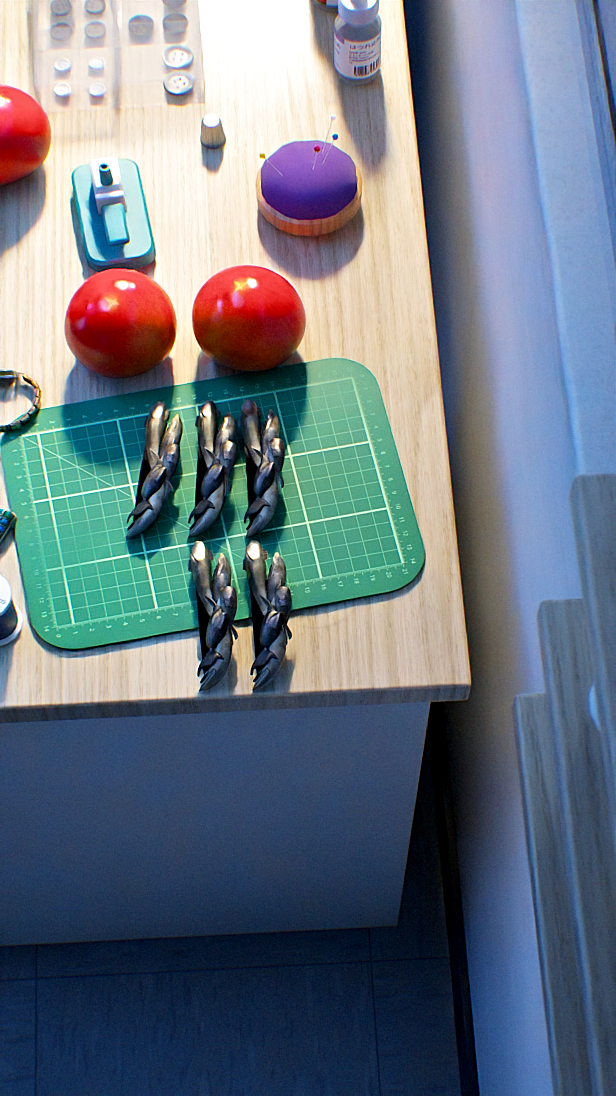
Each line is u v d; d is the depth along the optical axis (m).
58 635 1.161
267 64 1.351
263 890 1.640
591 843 0.539
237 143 1.322
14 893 1.608
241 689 1.147
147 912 1.696
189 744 1.256
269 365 1.217
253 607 1.155
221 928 1.770
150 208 1.299
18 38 1.365
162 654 1.157
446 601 1.169
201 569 1.161
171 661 1.155
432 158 1.624
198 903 1.673
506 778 1.324
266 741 1.258
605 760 0.467
